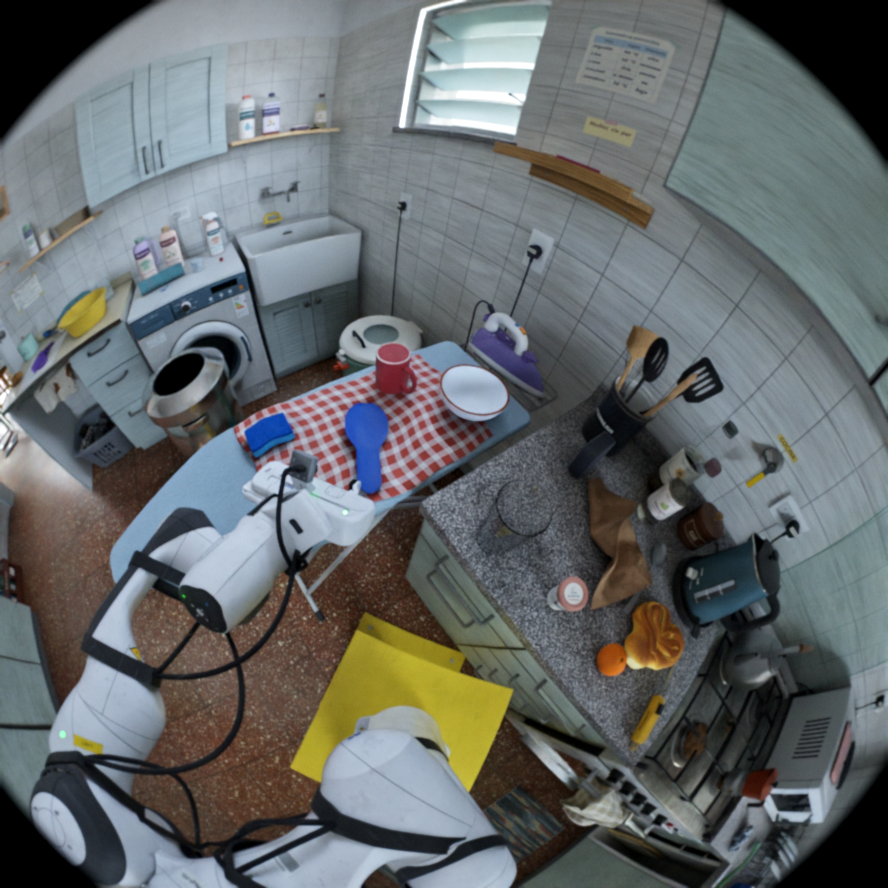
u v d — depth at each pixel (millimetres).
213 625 247
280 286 1269
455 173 738
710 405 530
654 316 555
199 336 1112
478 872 100
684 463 542
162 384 1031
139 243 772
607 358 719
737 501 537
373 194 1097
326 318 1659
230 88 478
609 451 671
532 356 787
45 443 769
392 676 502
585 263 625
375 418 686
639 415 555
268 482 432
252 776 713
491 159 618
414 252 1117
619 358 689
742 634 460
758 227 141
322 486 462
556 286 731
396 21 310
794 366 315
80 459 1114
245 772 715
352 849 101
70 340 677
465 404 746
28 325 533
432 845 117
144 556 257
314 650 1102
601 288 630
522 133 496
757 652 341
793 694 342
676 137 251
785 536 420
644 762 344
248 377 1538
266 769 753
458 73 464
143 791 414
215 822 484
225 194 1006
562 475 641
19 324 468
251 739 818
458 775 402
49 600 731
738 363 431
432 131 650
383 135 821
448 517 554
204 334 1124
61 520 1001
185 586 238
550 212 609
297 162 1097
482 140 570
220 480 558
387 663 514
